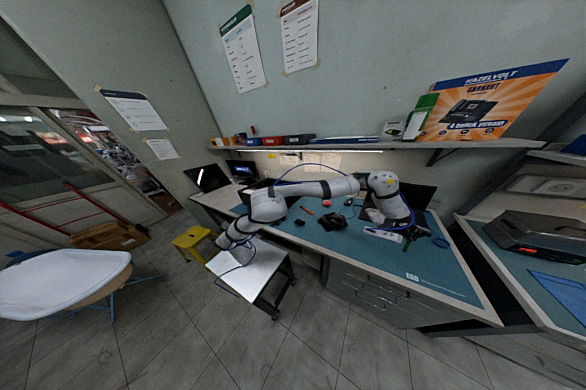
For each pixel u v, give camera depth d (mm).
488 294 563
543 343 442
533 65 367
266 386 668
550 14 380
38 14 606
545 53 415
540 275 450
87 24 702
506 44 435
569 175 510
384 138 666
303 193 345
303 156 1101
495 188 623
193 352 794
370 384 652
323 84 738
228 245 512
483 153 605
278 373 702
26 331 947
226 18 771
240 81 964
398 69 576
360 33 567
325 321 877
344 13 555
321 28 613
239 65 898
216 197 1262
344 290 849
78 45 697
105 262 1032
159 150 1064
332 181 331
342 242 654
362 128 776
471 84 430
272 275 655
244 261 668
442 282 461
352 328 838
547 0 372
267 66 820
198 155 1314
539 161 482
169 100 1039
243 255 638
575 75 413
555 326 344
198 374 718
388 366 696
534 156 501
